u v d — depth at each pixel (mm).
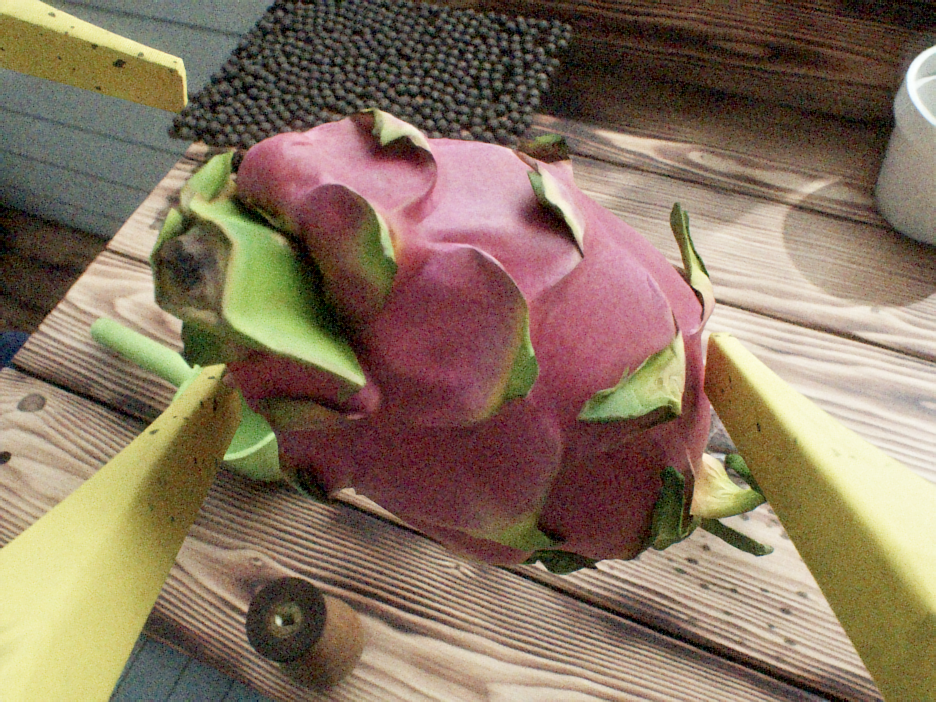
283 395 98
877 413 401
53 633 69
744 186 500
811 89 525
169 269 80
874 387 410
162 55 137
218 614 373
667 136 533
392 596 370
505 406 100
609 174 516
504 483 106
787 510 94
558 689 340
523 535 110
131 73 138
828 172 501
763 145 520
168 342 470
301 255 90
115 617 80
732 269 462
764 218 483
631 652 346
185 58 828
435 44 503
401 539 386
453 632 358
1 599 71
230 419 122
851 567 78
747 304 448
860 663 335
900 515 75
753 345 432
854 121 526
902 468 82
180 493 100
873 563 73
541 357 100
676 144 528
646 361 107
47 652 67
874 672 74
